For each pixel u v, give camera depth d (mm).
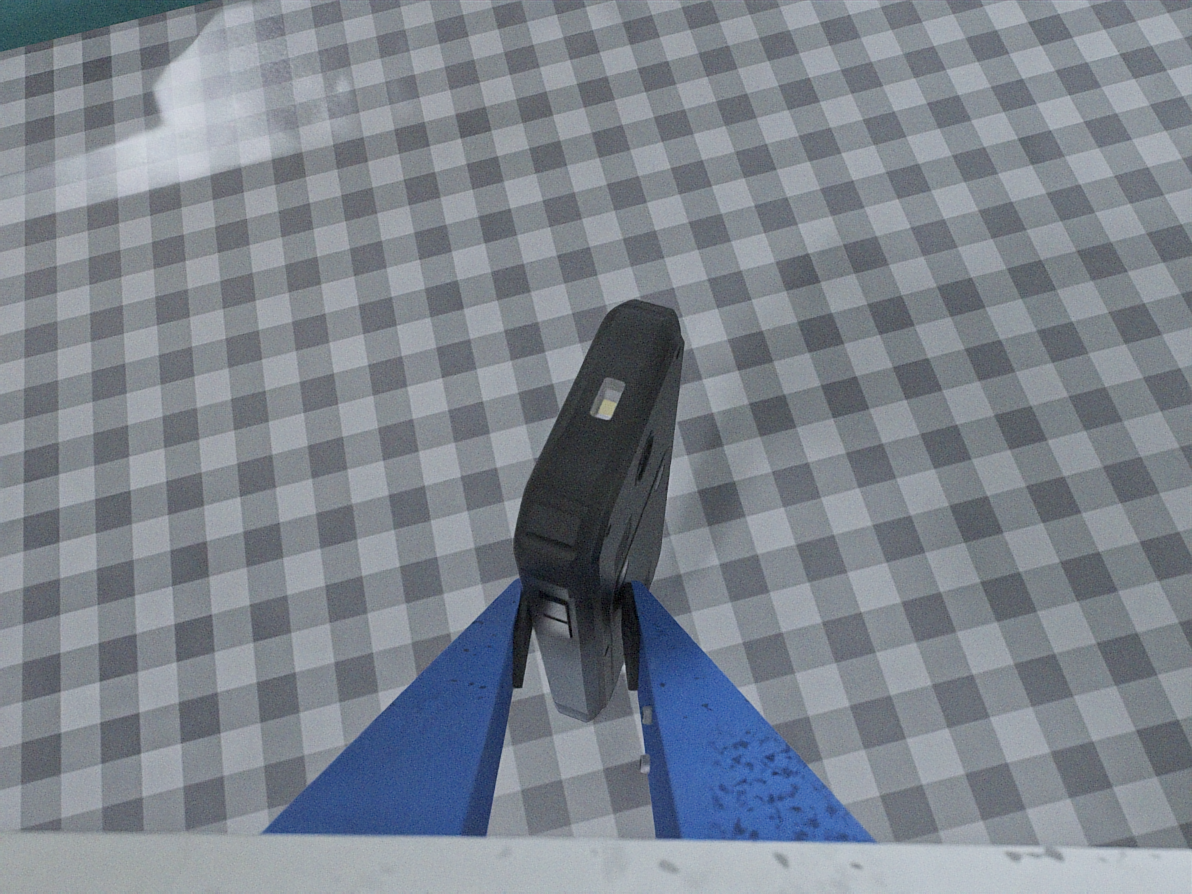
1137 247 363
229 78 437
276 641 334
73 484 365
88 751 325
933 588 321
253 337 383
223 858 61
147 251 404
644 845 64
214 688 330
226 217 407
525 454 353
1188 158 376
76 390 381
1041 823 291
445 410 363
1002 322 356
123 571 349
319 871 60
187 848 62
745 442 347
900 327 359
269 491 356
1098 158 380
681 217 387
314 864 61
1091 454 334
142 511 358
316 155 416
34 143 433
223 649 335
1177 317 351
